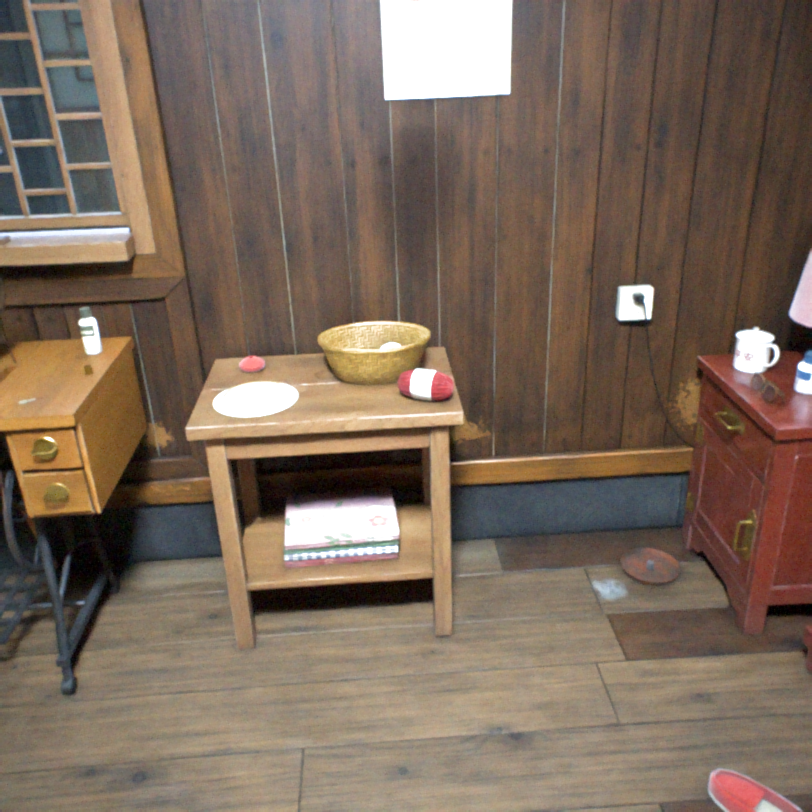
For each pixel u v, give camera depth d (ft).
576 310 7.090
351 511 6.934
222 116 6.238
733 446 6.636
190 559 7.942
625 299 6.950
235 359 6.945
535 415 7.510
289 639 6.826
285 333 7.020
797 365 6.851
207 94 6.169
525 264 6.881
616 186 6.644
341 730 5.915
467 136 6.406
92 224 6.606
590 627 6.824
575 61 6.222
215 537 7.876
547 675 6.338
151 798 5.463
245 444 5.932
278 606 7.227
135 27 5.883
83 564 7.933
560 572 7.525
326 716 6.042
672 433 7.681
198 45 6.024
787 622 6.808
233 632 6.935
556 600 7.159
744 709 5.973
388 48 6.080
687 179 6.659
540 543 7.961
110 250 6.332
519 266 6.886
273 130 6.301
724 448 6.809
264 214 6.573
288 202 6.542
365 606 7.179
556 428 7.584
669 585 7.301
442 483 6.145
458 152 6.455
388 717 6.009
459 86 6.223
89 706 6.239
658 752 5.644
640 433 7.661
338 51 6.092
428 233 6.716
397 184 6.530
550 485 7.853
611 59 6.229
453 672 6.420
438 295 6.988
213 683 6.398
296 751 5.760
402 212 6.629
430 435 5.967
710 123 6.480
